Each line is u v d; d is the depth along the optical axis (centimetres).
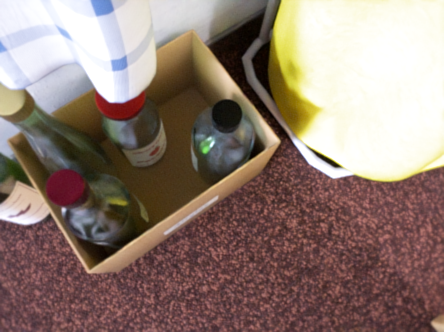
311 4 41.4
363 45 42.9
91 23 20.9
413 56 38.6
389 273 64.3
